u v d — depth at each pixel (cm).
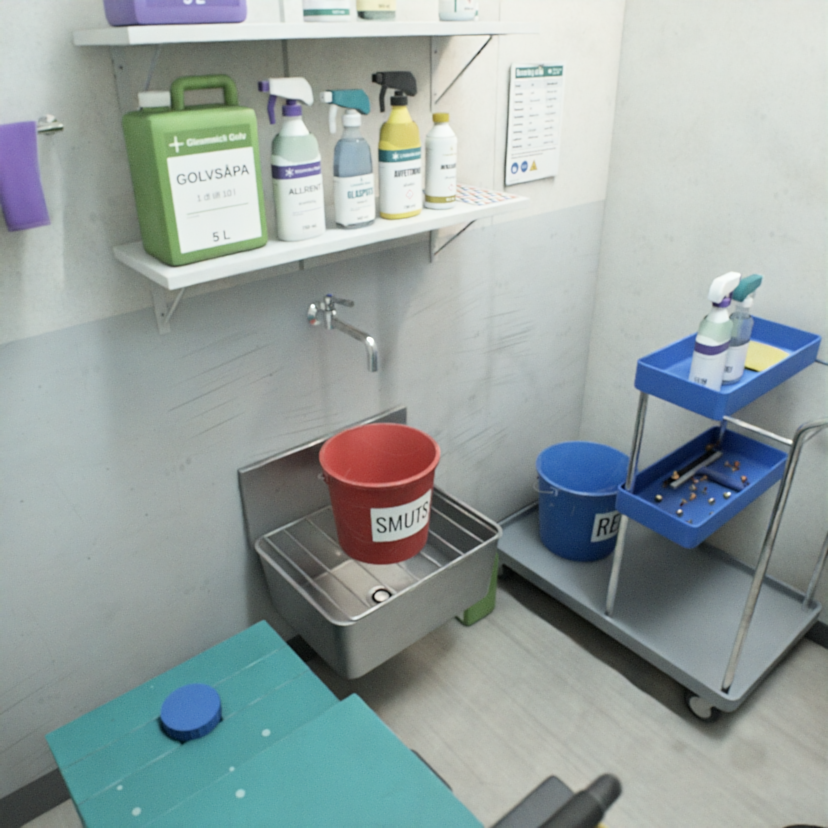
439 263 186.3
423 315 189.3
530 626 220.7
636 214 215.1
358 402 185.5
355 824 96.3
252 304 155.0
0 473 132.7
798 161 174.8
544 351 229.7
